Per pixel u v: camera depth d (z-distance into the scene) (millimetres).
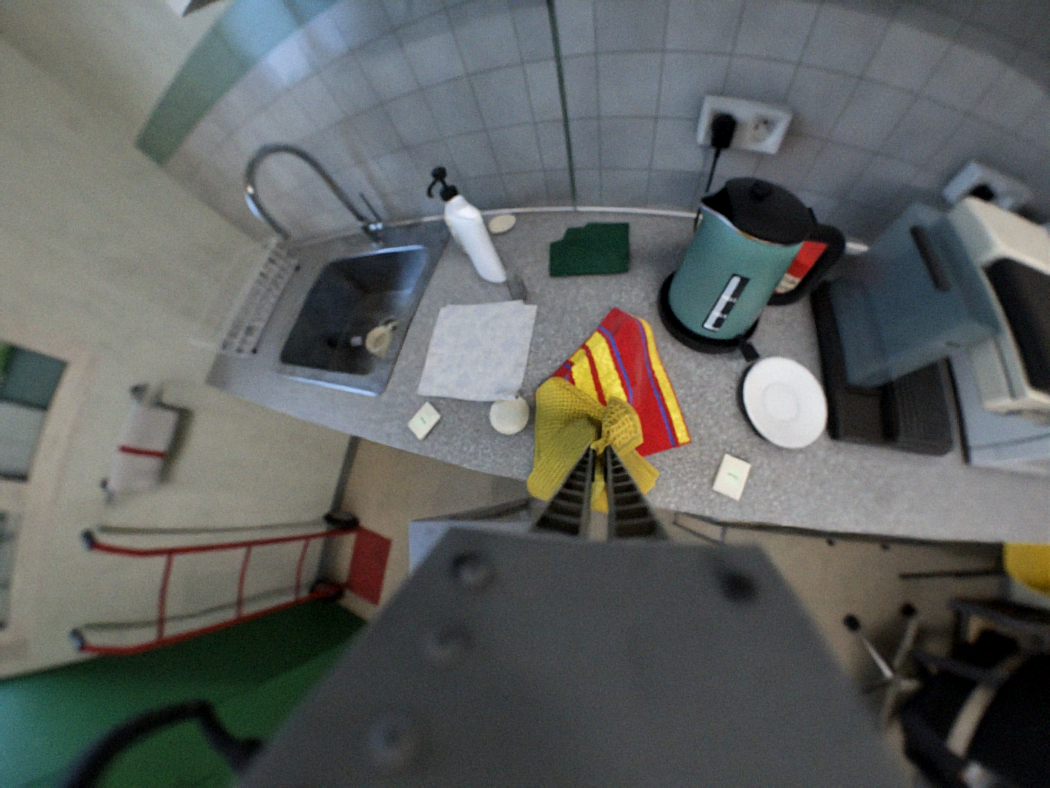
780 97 251
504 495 1310
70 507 348
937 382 265
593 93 331
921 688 404
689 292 358
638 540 76
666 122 347
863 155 263
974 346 160
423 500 1381
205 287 689
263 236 778
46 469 318
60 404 356
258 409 967
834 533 342
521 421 437
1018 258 113
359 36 259
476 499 1330
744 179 249
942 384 261
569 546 59
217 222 666
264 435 1004
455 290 562
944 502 254
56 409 346
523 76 322
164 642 455
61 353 348
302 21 224
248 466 937
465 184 550
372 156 488
